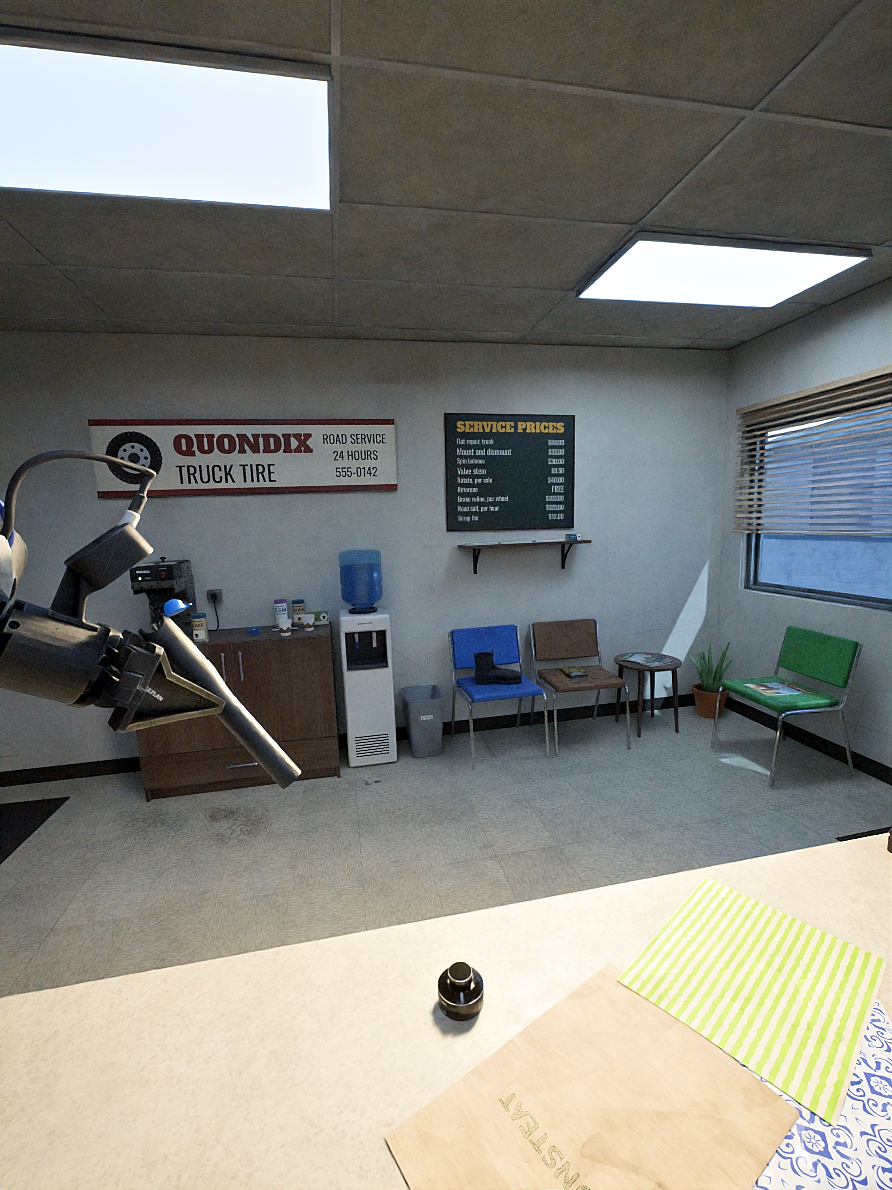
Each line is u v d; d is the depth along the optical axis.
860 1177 0.393
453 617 3.646
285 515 3.333
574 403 3.612
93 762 3.300
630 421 3.711
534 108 1.487
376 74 1.354
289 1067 0.495
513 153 1.669
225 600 3.330
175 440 3.122
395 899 2.129
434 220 2.027
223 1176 0.413
